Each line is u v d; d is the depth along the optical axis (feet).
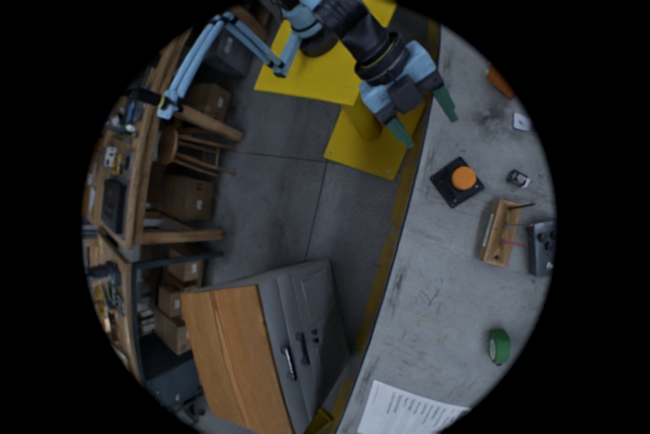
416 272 1.602
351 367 4.886
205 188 6.681
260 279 3.456
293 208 5.567
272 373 2.711
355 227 4.829
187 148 7.706
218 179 6.861
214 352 3.252
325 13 0.590
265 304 2.886
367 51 0.690
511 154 1.296
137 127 3.803
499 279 1.345
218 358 3.213
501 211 1.237
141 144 3.766
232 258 6.590
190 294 3.493
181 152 7.897
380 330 1.724
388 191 4.501
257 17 5.849
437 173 1.514
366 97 0.849
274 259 5.857
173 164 7.335
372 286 4.667
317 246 5.263
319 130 5.210
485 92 1.345
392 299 1.682
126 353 4.530
